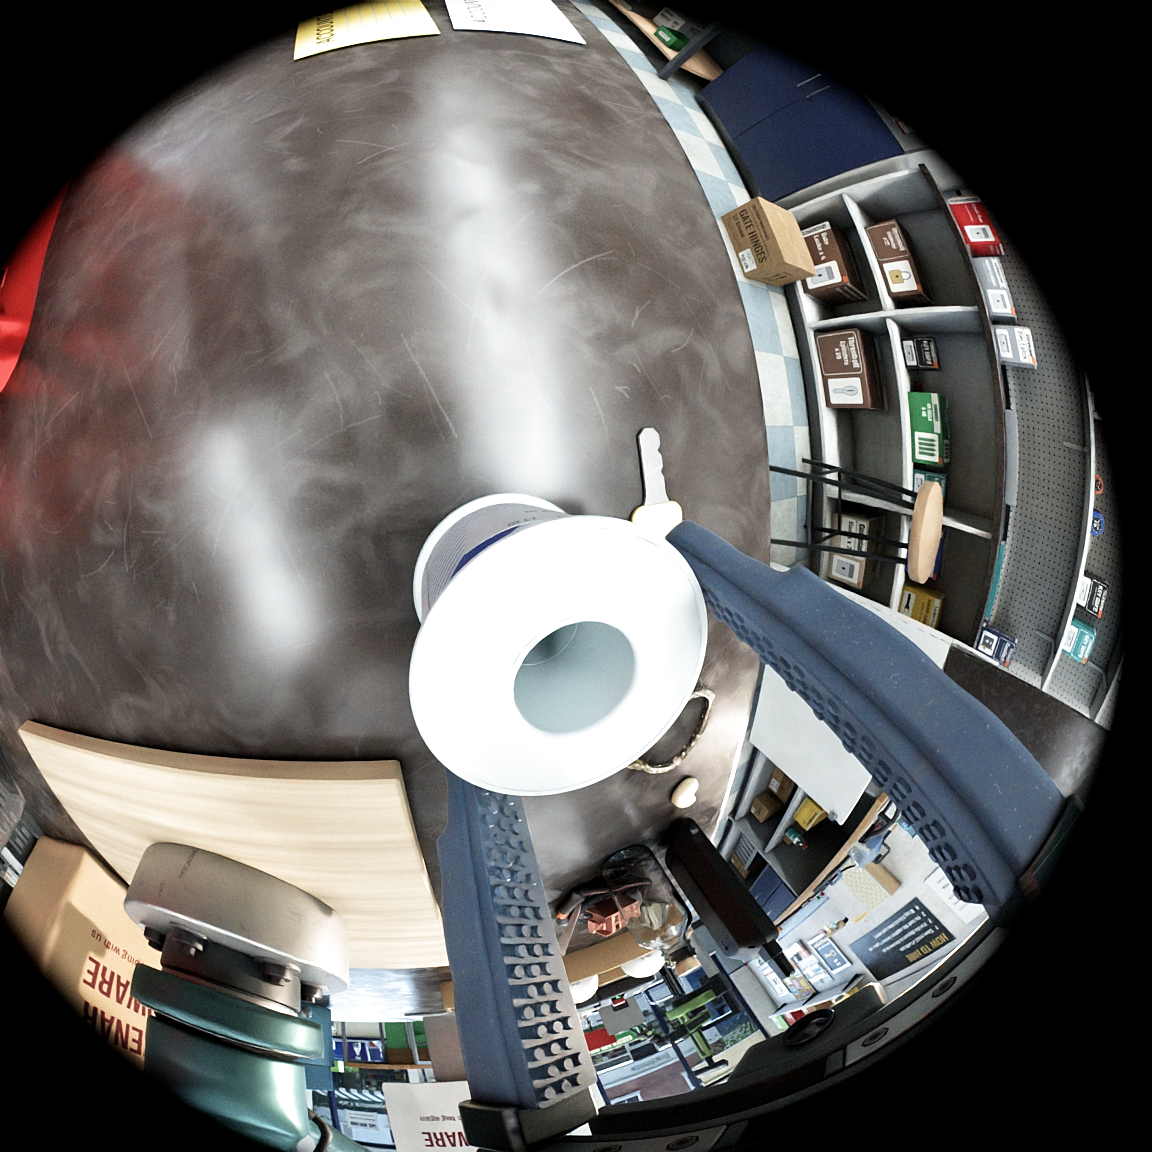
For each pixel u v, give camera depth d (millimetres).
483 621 61
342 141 52
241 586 103
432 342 95
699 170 672
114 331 54
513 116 60
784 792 1686
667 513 130
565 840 185
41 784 81
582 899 204
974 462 551
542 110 60
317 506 103
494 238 85
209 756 113
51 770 74
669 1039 906
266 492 97
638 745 80
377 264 81
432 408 102
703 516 137
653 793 190
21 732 62
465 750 68
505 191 78
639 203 87
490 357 101
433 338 95
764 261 754
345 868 135
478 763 70
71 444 61
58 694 82
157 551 89
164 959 57
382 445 102
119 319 53
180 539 91
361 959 180
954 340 419
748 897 137
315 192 62
